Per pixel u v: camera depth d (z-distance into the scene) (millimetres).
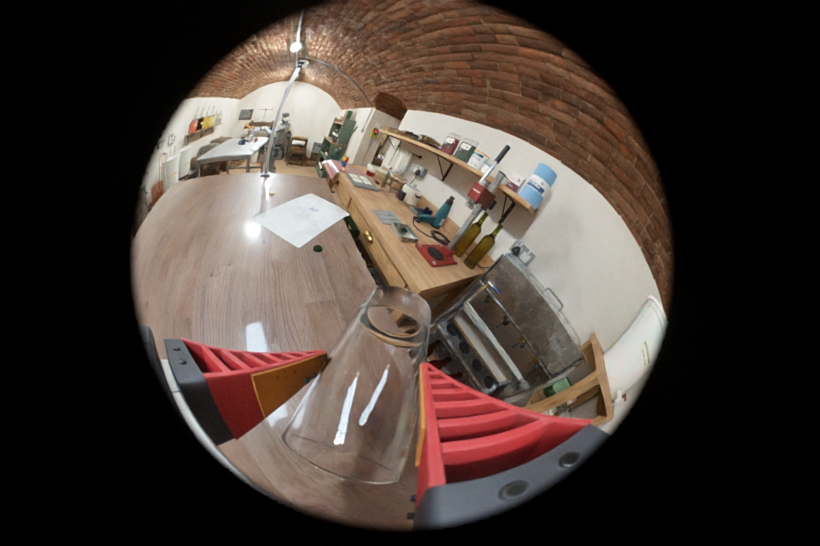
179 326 99
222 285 246
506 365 766
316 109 2984
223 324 198
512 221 857
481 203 635
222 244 305
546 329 493
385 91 1374
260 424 112
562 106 272
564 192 581
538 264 755
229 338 190
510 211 849
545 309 505
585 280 528
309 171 3318
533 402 471
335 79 1649
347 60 924
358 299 427
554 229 665
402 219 987
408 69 803
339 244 553
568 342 404
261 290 305
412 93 1131
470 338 1113
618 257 346
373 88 1466
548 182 531
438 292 826
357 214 988
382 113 2066
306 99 2583
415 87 1012
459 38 257
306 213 593
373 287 482
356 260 533
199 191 332
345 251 541
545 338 491
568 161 498
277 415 148
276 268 368
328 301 381
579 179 485
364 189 1114
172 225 168
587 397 294
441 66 597
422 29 262
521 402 729
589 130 231
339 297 404
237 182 518
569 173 527
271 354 56
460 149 897
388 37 417
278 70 963
